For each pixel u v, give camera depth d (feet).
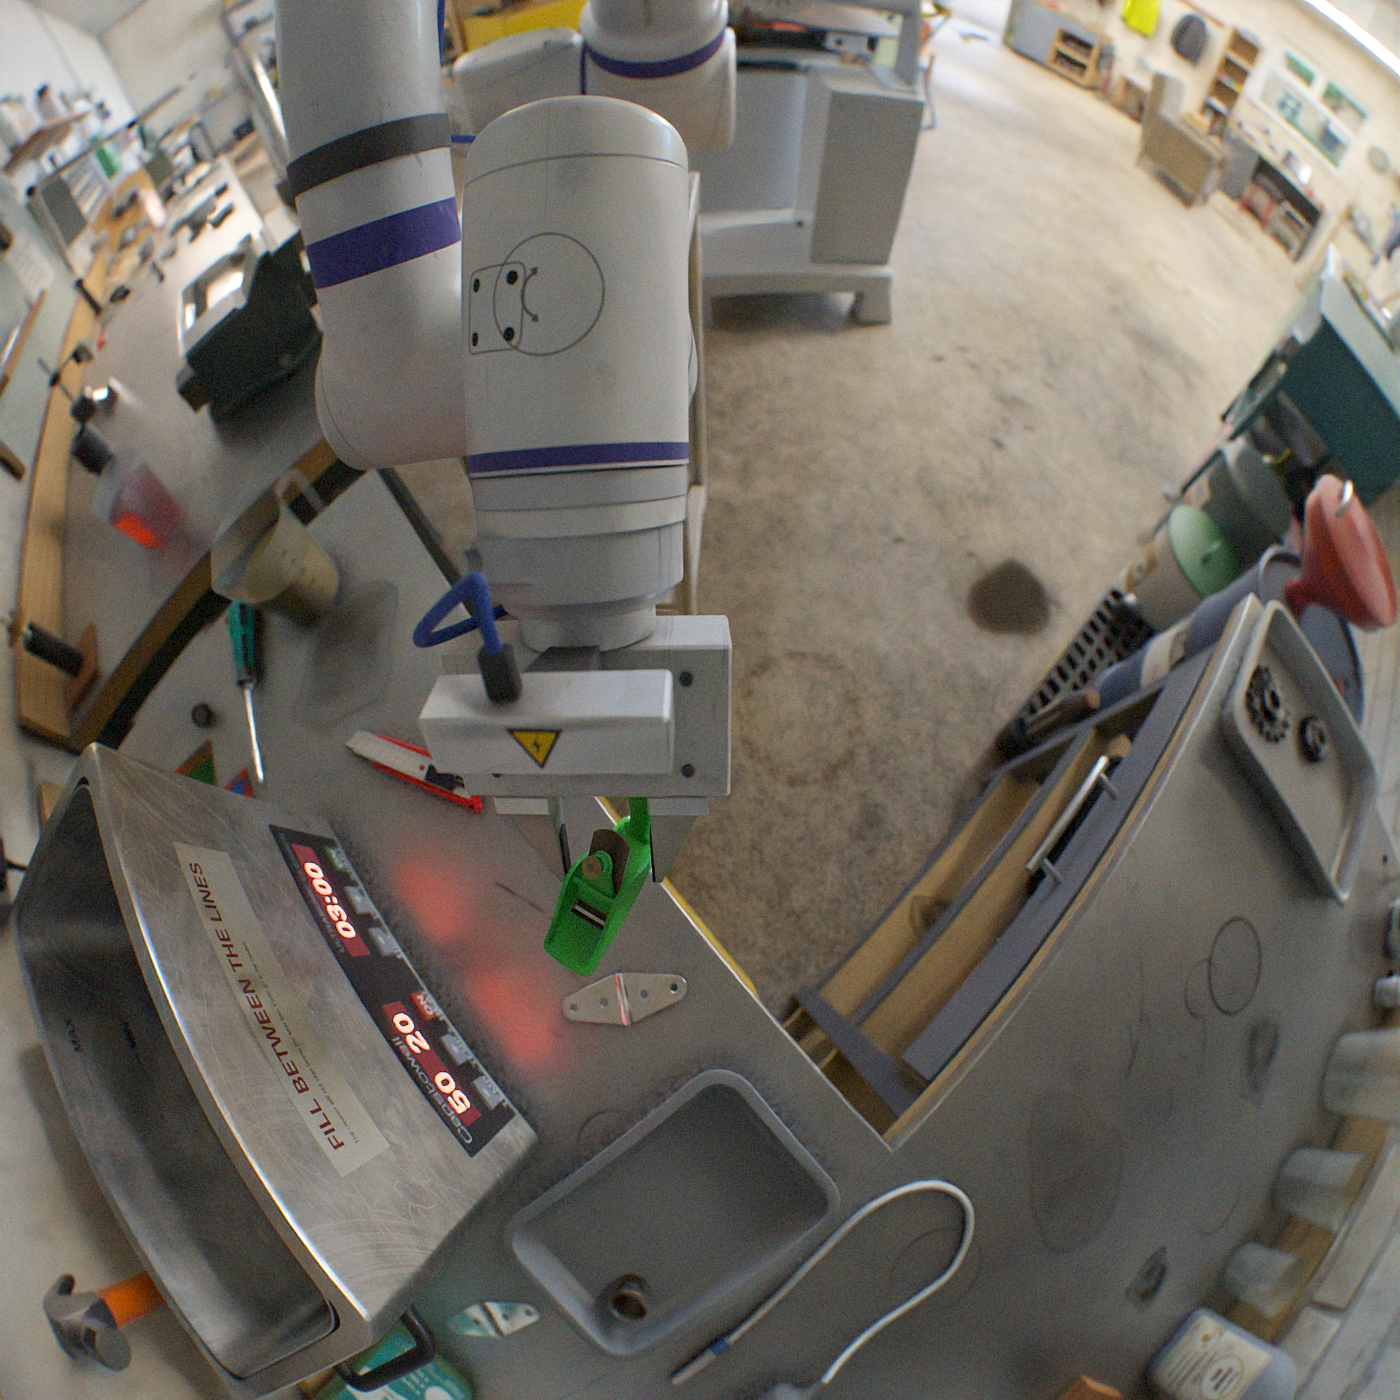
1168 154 7.647
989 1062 1.346
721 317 5.960
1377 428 2.678
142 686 1.806
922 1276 1.165
